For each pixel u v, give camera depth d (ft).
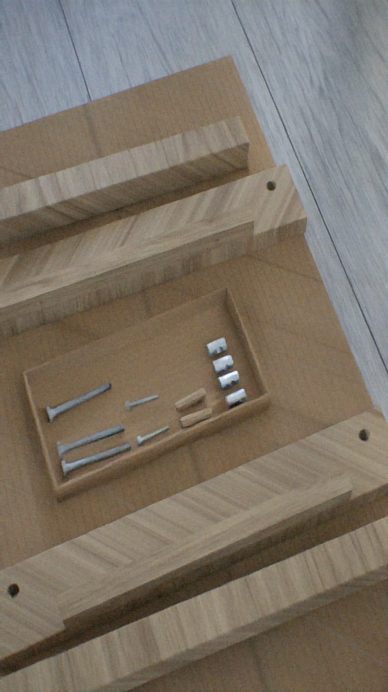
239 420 2.819
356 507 2.699
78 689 2.355
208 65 3.435
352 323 2.988
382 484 2.659
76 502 2.720
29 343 2.947
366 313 3.003
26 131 3.311
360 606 2.586
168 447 2.754
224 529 2.536
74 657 2.389
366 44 3.494
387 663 2.520
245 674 2.512
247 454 2.783
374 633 2.554
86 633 2.564
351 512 2.701
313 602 2.518
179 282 3.039
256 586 2.484
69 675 2.369
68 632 2.512
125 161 3.092
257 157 3.250
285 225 3.048
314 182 3.226
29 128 3.316
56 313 2.952
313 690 2.491
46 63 3.467
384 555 2.533
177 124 3.316
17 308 2.867
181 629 2.428
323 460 2.692
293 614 2.529
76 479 2.673
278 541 2.647
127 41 3.511
